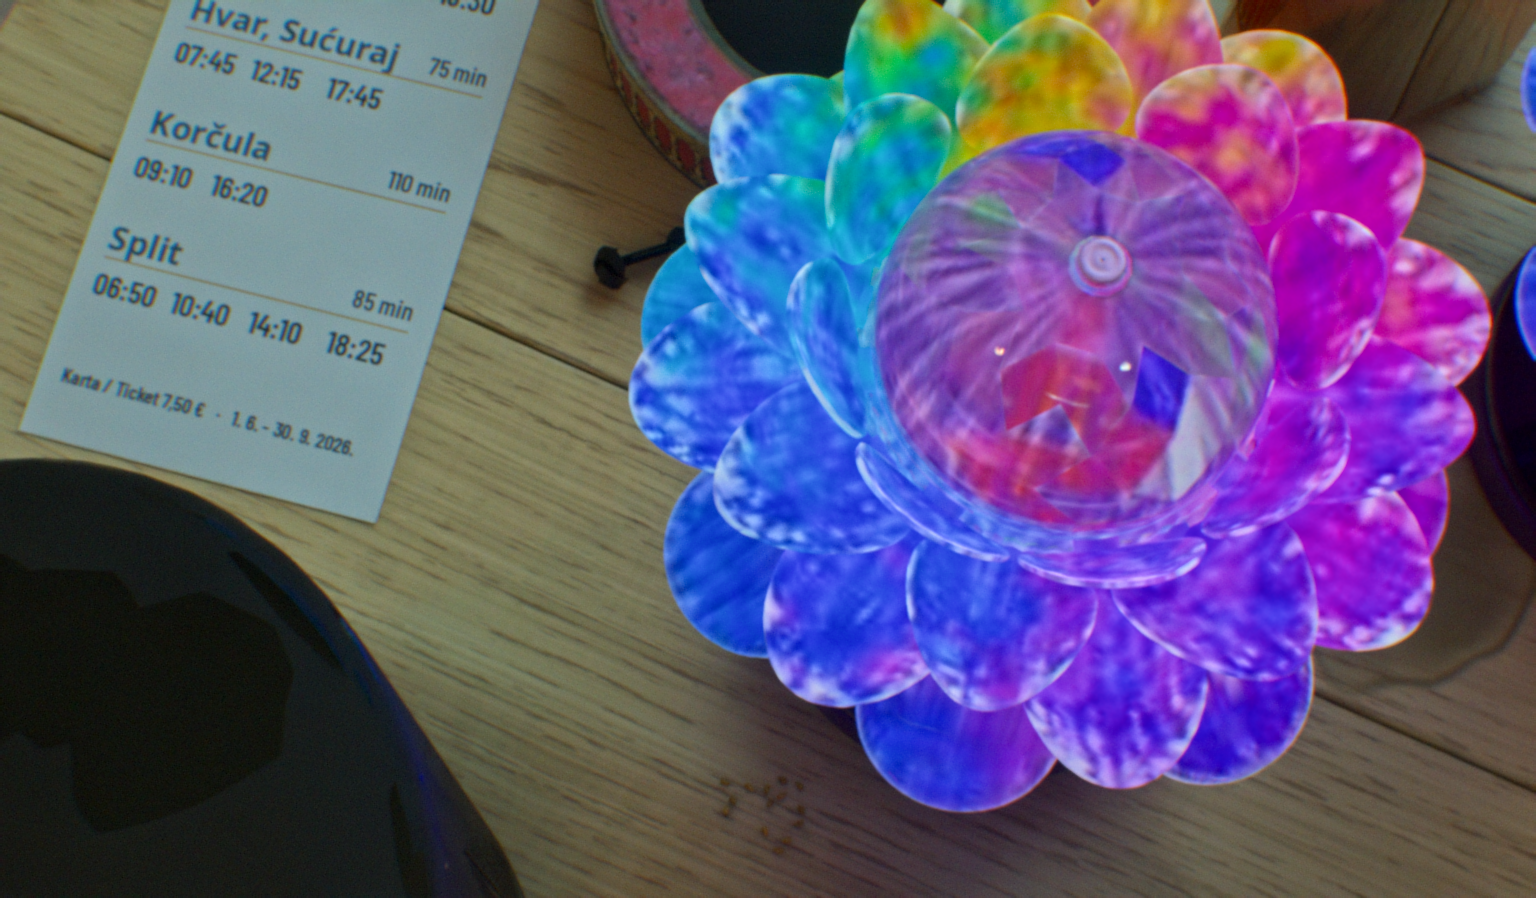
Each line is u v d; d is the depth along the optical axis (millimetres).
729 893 684
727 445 507
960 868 685
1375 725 696
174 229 734
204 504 454
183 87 746
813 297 508
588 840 688
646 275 730
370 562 708
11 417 720
